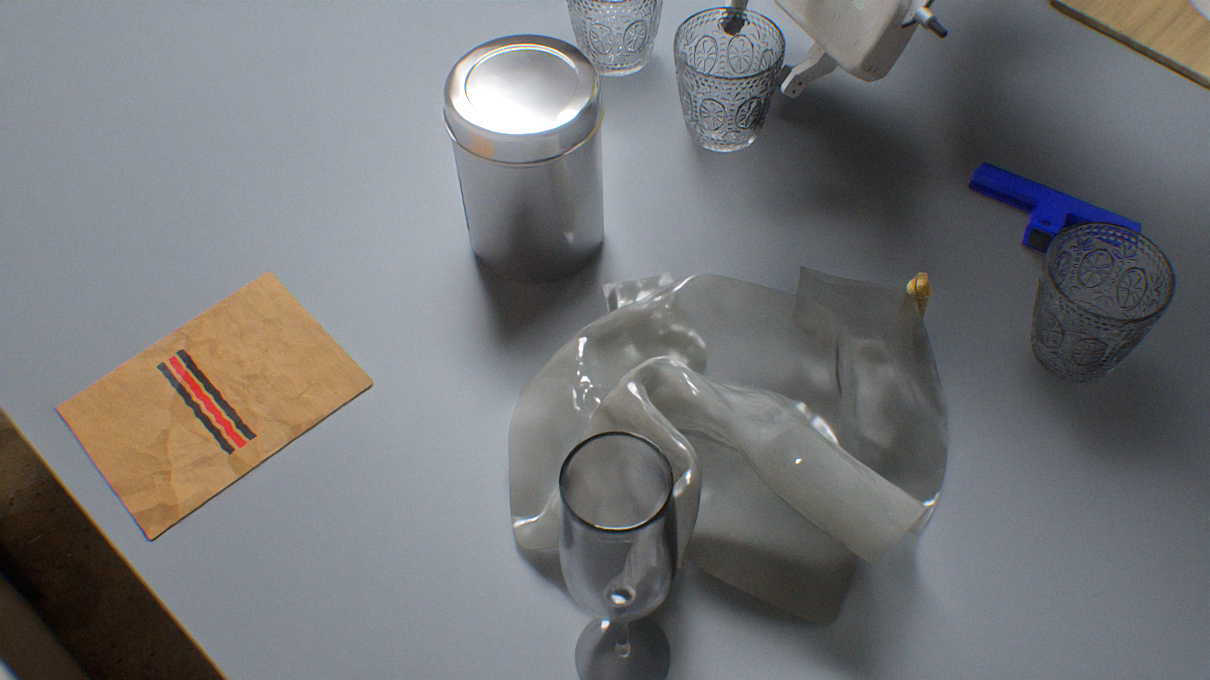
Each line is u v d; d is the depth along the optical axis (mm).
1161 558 737
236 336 856
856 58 828
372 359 842
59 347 855
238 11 1080
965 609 721
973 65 1014
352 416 814
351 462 793
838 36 841
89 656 1578
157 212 932
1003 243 894
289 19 1070
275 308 869
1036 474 776
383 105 998
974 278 874
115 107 1007
